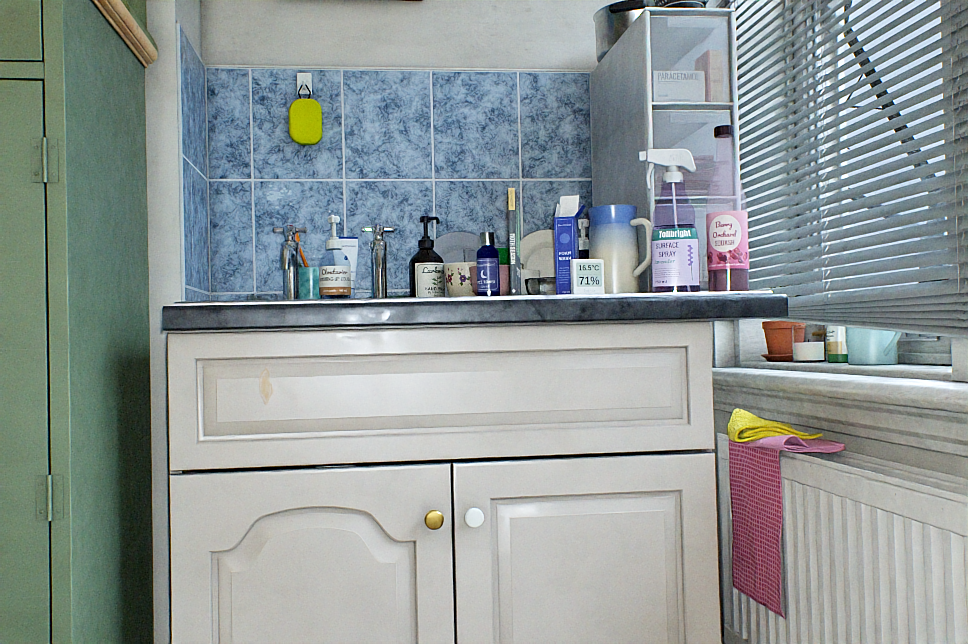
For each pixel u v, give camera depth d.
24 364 1.240
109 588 1.420
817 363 1.808
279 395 1.468
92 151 1.379
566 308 1.508
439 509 1.495
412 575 1.494
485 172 2.121
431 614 1.489
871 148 1.481
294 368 1.476
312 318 1.458
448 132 2.113
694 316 1.534
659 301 1.528
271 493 1.463
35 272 1.246
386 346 1.491
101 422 1.393
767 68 1.847
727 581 1.740
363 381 1.485
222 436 1.463
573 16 2.164
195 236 1.882
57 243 1.251
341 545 1.475
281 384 1.469
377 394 1.487
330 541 1.473
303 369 1.477
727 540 1.737
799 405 1.662
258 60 2.072
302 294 1.981
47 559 1.240
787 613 1.480
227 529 1.453
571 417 1.529
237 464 1.458
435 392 1.499
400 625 1.485
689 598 1.542
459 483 1.500
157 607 1.739
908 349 1.682
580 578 1.521
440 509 1.495
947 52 1.293
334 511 1.482
